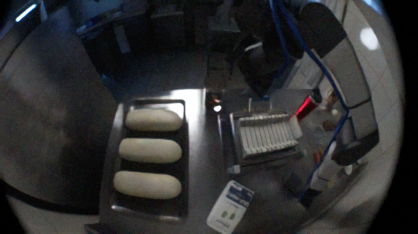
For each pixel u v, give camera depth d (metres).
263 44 0.188
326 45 0.097
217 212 0.312
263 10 0.140
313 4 0.081
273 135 0.491
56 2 1.142
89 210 0.437
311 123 0.536
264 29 0.153
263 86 0.250
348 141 0.118
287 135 0.479
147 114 0.514
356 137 0.099
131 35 2.073
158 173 0.443
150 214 0.347
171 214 0.354
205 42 2.288
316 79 0.854
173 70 2.106
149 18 2.100
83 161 0.440
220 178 0.434
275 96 0.650
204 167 0.461
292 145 0.428
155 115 0.512
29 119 0.167
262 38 0.170
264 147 0.445
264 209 0.344
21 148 0.106
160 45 2.308
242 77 1.988
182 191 0.400
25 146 0.128
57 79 0.317
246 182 0.417
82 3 1.712
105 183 0.400
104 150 0.634
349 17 0.312
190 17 2.508
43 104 0.243
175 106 0.621
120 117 0.592
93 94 0.574
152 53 2.446
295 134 0.462
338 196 0.210
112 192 0.372
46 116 0.256
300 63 1.053
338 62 0.094
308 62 0.914
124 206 0.354
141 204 0.368
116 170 0.431
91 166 0.491
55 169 0.254
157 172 0.445
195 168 0.459
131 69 2.183
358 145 0.087
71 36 0.361
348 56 0.077
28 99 0.166
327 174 0.192
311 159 0.426
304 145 0.473
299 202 0.326
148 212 0.352
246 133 0.500
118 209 0.336
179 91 0.680
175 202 0.381
